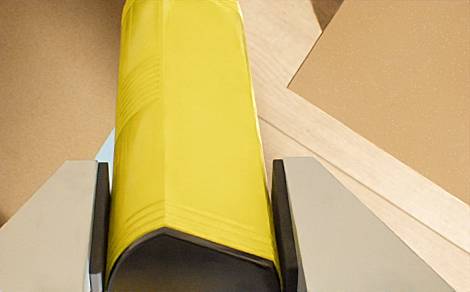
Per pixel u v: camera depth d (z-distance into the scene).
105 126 1.416
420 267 0.185
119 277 0.191
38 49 1.419
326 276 0.182
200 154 0.213
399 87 0.631
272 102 1.398
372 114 0.632
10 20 1.420
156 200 0.195
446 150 0.630
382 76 0.631
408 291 0.179
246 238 0.196
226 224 0.197
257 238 0.198
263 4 1.393
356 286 0.180
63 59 1.416
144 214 0.194
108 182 0.214
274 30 1.394
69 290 0.178
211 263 0.191
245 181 0.212
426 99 0.630
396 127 0.632
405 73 0.630
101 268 0.192
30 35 1.419
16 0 1.418
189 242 0.188
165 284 0.193
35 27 1.418
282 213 0.204
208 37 0.259
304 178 0.210
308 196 0.204
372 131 0.633
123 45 0.263
